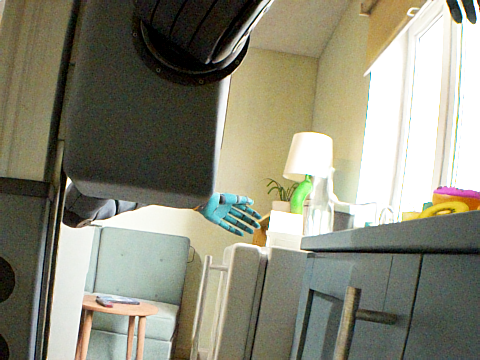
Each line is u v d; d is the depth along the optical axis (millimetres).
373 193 1827
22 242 430
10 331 444
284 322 770
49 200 445
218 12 270
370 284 403
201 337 3382
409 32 1687
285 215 1950
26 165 429
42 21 406
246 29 288
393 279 350
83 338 2078
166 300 3128
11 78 413
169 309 2799
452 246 240
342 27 2324
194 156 398
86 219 834
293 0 2298
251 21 282
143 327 2138
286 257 754
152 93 375
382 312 337
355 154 1924
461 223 230
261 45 2981
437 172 1410
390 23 1476
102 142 388
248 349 795
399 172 1761
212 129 390
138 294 3142
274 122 3107
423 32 1575
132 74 370
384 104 1766
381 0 1595
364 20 1883
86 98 371
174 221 3285
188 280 3334
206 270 810
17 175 430
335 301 538
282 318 769
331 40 2605
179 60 371
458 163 1317
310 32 2644
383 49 1533
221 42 308
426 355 276
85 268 1564
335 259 536
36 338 475
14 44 407
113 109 376
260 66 3057
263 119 3113
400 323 325
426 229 275
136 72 370
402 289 330
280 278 760
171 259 3084
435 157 1430
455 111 1309
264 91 3082
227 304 777
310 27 2578
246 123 3130
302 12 2413
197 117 383
